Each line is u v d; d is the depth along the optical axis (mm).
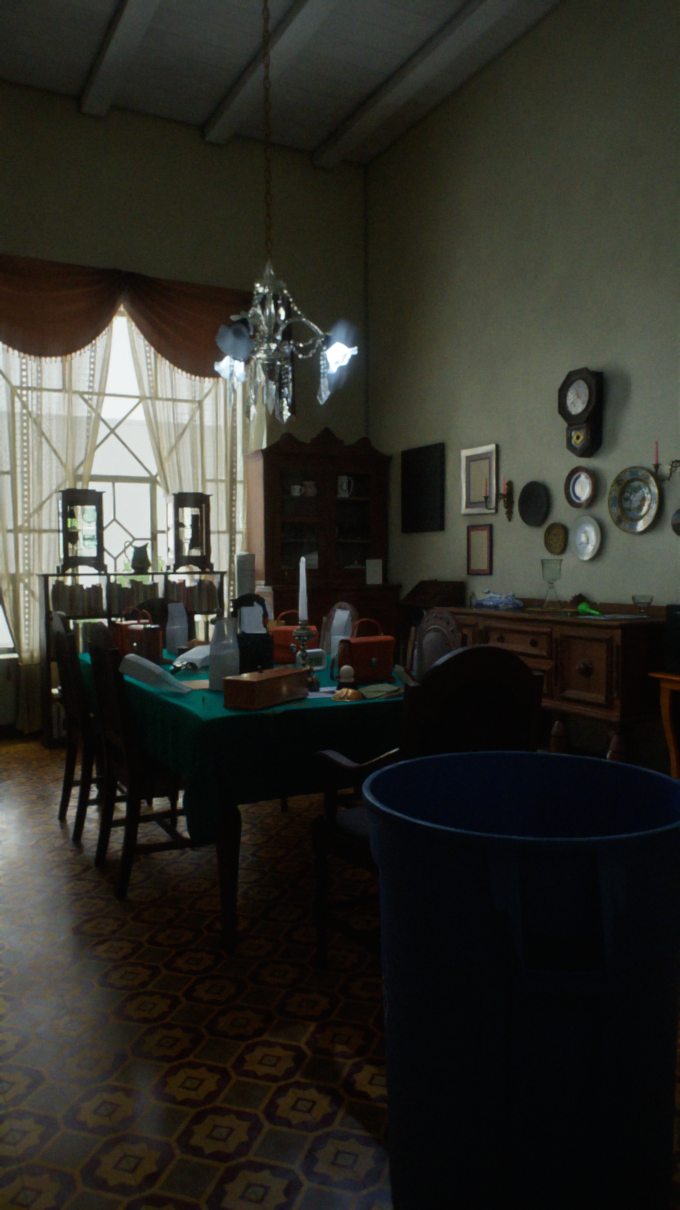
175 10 5008
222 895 2674
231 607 6175
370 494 6737
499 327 5551
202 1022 2268
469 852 1376
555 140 5040
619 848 1334
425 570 6408
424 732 2192
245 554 6112
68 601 5596
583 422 4760
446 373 6089
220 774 2543
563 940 1363
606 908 1307
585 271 4859
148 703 3028
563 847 1324
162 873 3349
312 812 4140
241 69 5616
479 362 5748
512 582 5516
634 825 1783
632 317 4565
